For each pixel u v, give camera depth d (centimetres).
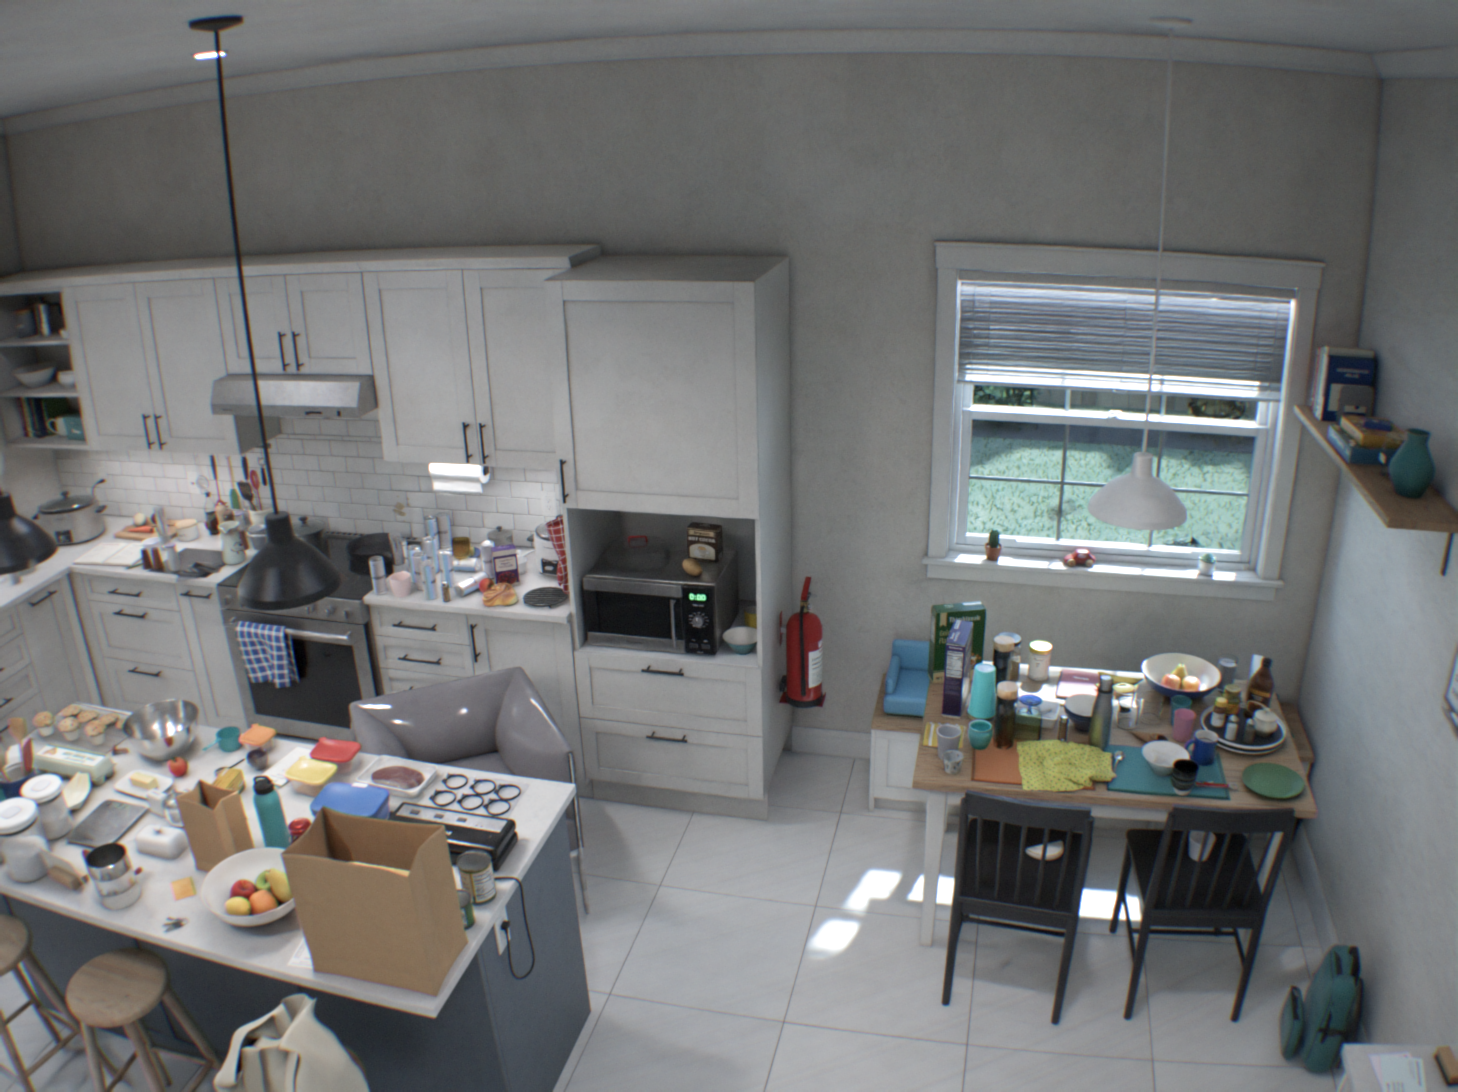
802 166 410.0
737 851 439.0
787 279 423.8
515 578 456.5
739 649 431.1
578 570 434.8
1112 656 455.2
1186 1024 340.4
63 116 465.5
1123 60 369.8
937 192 402.7
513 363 430.6
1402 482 295.5
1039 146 388.2
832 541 464.1
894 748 447.4
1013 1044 338.8
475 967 271.7
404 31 305.4
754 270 391.6
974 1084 324.2
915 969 373.8
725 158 415.1
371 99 435.5
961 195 401.2
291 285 438.5
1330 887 370.3
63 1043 296.2
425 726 409.1
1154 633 447.3
